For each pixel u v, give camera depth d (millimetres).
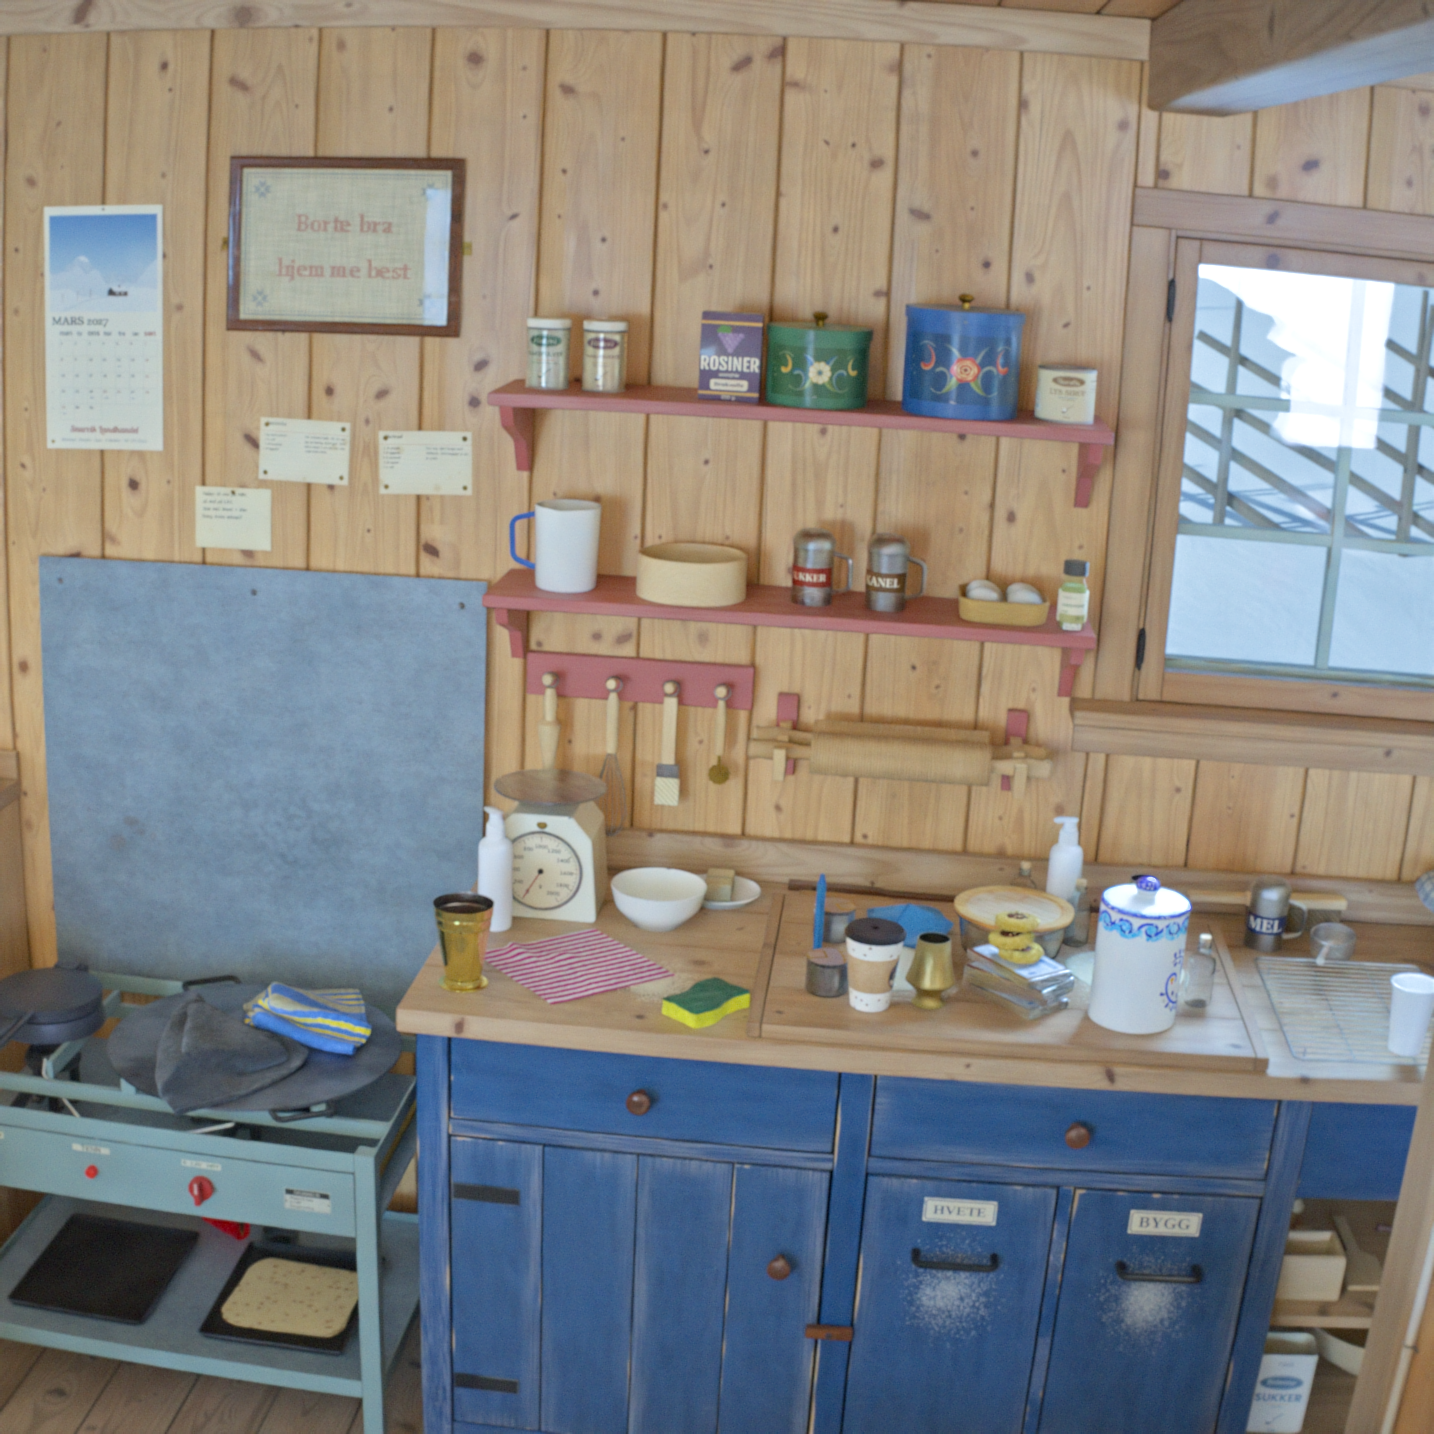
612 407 2805
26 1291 2974
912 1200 2640
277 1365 2852
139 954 3313
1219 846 3093
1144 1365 2674
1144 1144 2584
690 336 2976
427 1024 2611
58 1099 2998
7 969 3265
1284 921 2932
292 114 2948
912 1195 2638
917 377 2787
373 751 3170
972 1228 2643
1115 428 2943
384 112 2933
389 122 2937
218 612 3138
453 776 3166
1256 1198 2592
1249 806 3071
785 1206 2662
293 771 3194
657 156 2912
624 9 2837
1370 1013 2659
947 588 3034
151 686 3183
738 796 3156
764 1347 2726
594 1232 2705
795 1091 2615
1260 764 3039
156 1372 3063
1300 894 3029
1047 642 2826
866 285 2928
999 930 2672
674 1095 2636
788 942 2853
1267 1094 2512
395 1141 2951
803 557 2906
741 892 3087
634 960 2813
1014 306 2916
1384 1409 1147
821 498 3019
